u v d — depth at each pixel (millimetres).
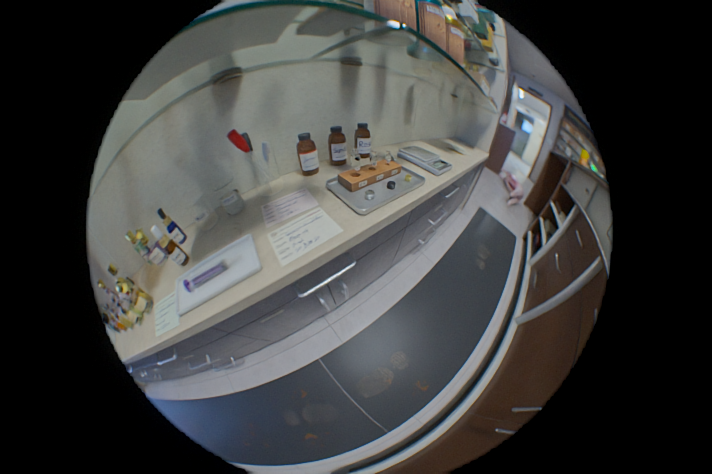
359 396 355
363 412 302
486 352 381
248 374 375
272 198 301
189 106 118
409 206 289
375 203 275
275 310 305
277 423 227
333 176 349
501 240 808
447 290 633
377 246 419
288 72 198
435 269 716
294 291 302
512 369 170
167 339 85
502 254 729
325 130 354
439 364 408
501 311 496
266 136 278
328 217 255
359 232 235
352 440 196
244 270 186
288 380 389
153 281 144
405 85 363
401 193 284
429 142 591
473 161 482
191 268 170
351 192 299
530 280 448
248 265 192
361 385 389
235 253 205
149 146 90
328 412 301
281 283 193
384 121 435
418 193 301
